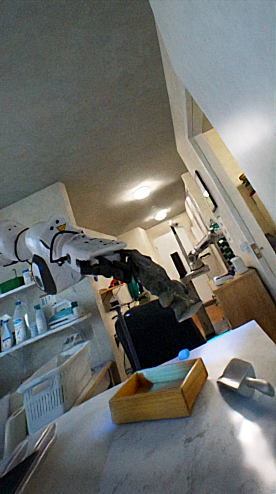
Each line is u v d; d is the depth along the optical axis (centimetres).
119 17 124.2
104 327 176.9
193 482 43.2
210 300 556.6
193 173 261.1
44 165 209.7
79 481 57.5
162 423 58.0
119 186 320.0
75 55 133.0
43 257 52.8
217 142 281.0
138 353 124.5
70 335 174.0
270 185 67.2
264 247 151.8
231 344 79.1
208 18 46.7
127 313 130.6
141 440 56.8
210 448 46.4
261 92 42.9
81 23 118.3
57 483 61.3
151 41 146.5
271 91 39.0
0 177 196.6
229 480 40.8
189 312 31.1
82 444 67.7
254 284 161.5
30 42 114.9
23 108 148.0
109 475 53.8
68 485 58.6
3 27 102.9
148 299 439.3
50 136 181.5
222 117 81.3
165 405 58.8
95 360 167.7
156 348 120.1
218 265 481.2
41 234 46.0
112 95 173.1
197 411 55.9
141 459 52.4
